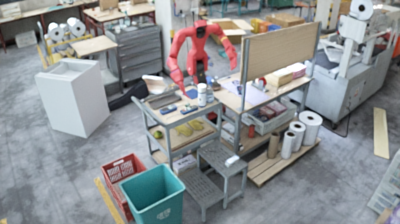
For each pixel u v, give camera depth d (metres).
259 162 2.787
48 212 2.294
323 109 3.373
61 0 6.736
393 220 0.796
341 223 2.198
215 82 2.755
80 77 2.938
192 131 2.550
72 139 3.209
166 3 3.842
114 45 3.683
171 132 2.553
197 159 2.485
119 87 4.311
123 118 3.588
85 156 2.960
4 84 4.532
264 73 2.373
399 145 3.050
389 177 2.059
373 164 2.797
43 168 2.773
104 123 3.493
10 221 2.175
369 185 2.544
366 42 3.469
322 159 2.905
